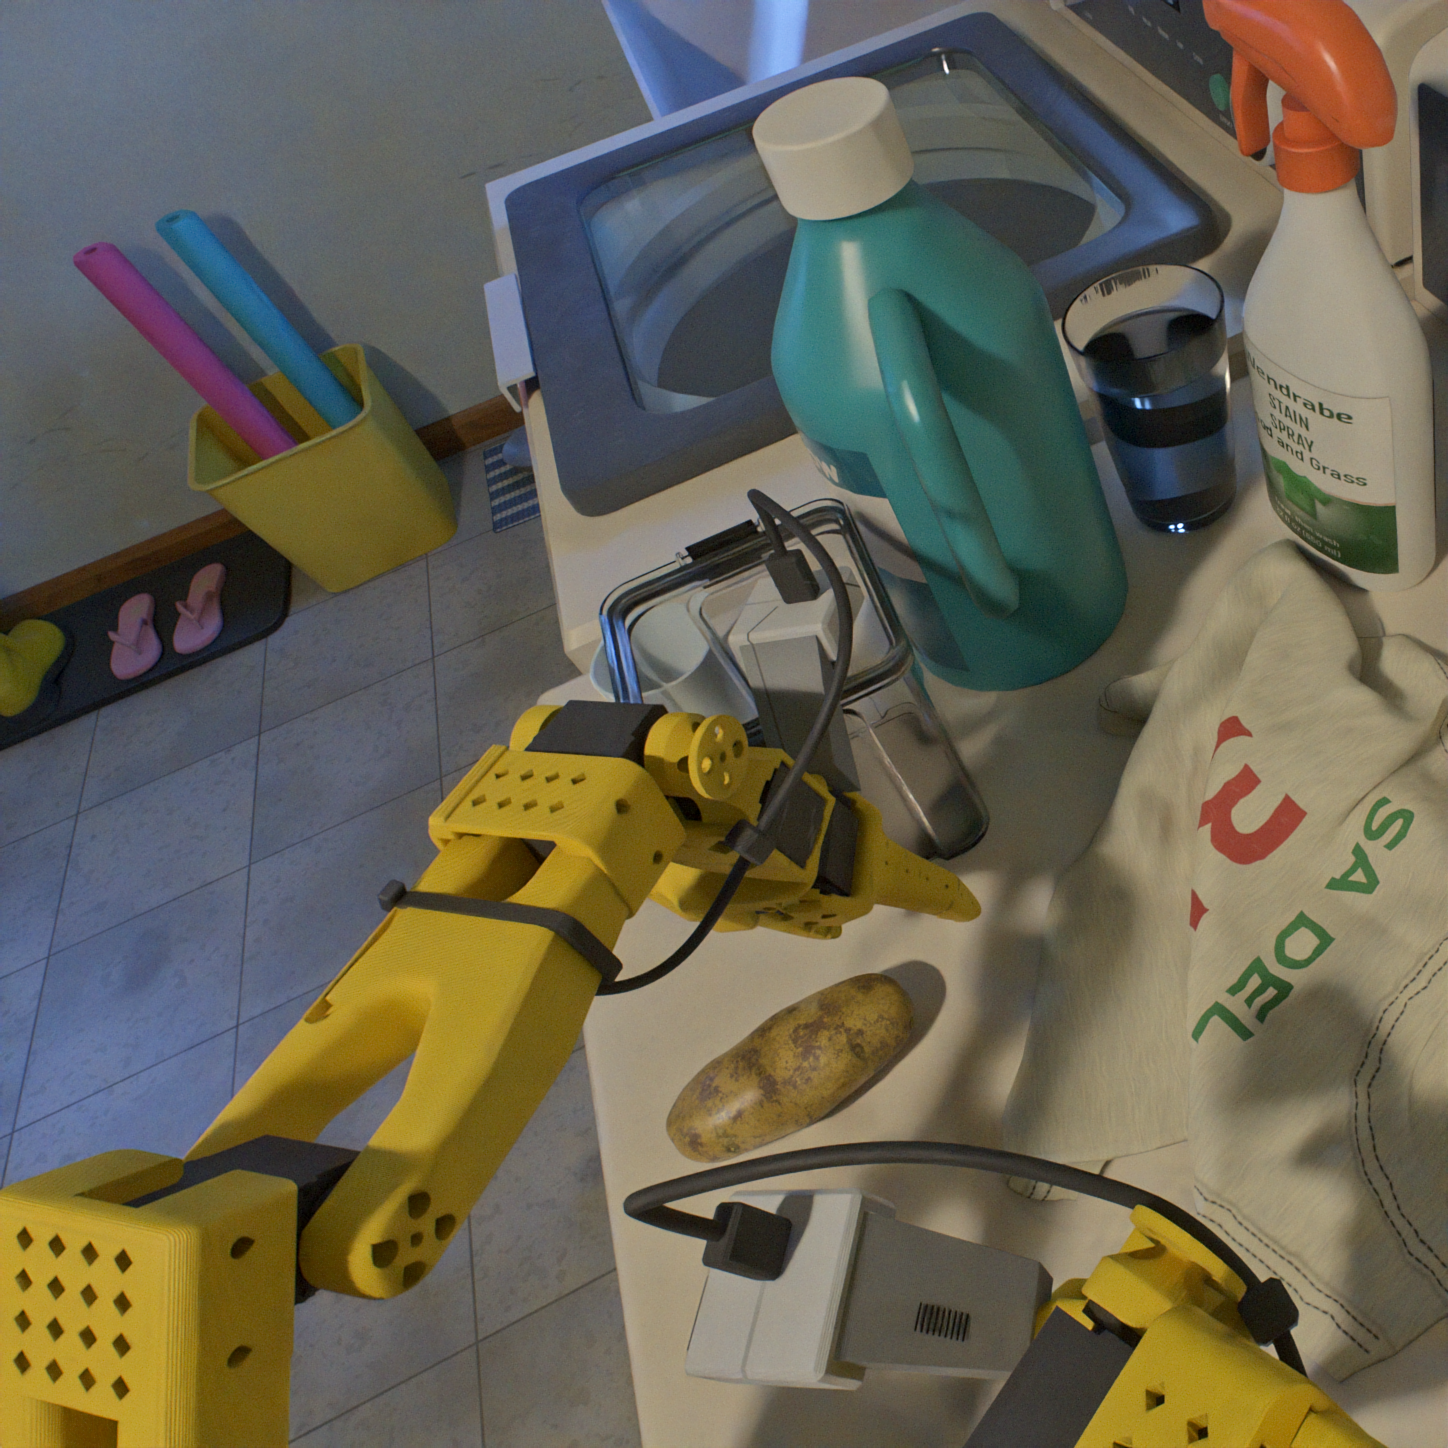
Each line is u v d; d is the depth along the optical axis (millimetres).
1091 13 1053
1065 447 534
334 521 2213
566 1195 1460
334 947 1766
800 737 409
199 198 2097
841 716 415
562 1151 1498
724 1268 242
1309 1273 412
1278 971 480
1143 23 955
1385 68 434
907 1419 410
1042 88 991
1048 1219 443
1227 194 880
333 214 2196
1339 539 589
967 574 483
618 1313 1360
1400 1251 413
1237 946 482
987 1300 264
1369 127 435
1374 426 523
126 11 1904
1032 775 574
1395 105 439
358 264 2264
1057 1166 227
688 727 341
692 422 772
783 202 455
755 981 529
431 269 2321
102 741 2157
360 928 1780
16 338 2114
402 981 290
